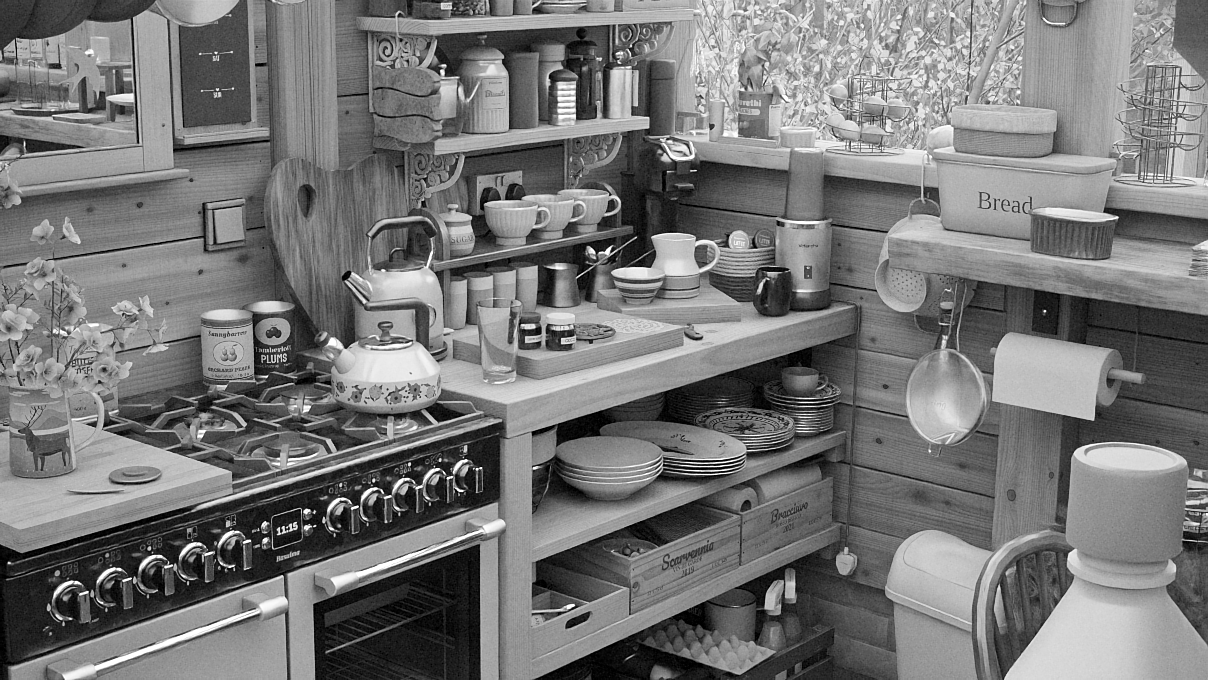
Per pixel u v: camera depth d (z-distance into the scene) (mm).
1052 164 3475
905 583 3780
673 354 3595
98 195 3236
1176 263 3343
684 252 3923
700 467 3770
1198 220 3558
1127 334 3697
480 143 3703
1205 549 3371
